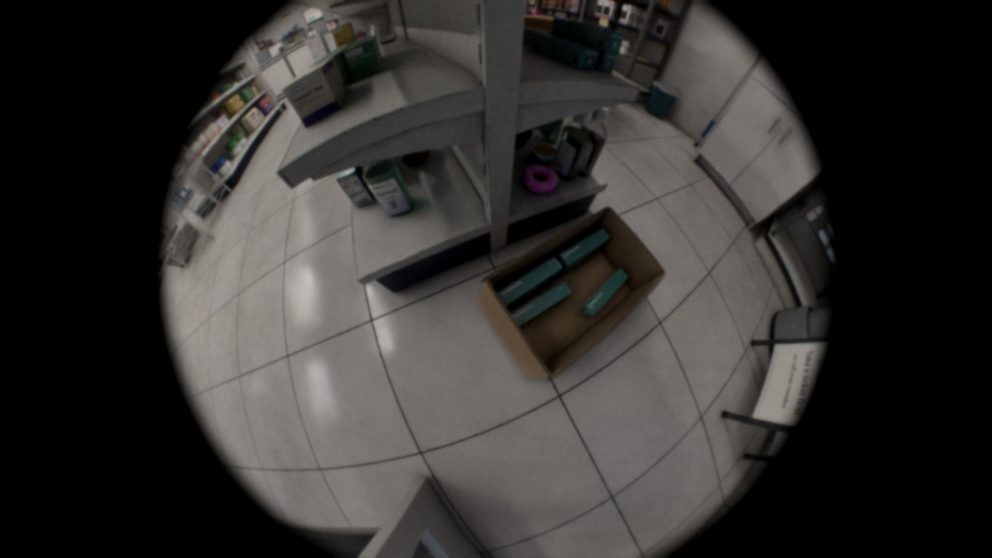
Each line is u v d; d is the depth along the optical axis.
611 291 0.536
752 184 0.609
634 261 0.525
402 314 0.556
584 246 0.541
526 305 0.521
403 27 0.464
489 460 0.400
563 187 0.557
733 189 0.742
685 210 0.745
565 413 0.452
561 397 0.470
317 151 0.174
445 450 0.408
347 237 0.662
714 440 0.348
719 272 0.616
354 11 0.509
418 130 0.233
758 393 0.380
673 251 0.651
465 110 0.228
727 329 0.516
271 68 1.458
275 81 1.718
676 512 0.248
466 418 0.448
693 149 1.020
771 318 0.510
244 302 0.534
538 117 0.290
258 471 0.245
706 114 0.871
